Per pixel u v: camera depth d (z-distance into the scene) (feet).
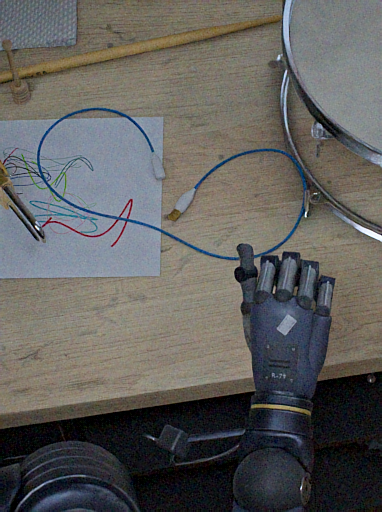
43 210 4.818
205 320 4.586
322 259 4.690
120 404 4.511
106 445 5.516
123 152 4.932
